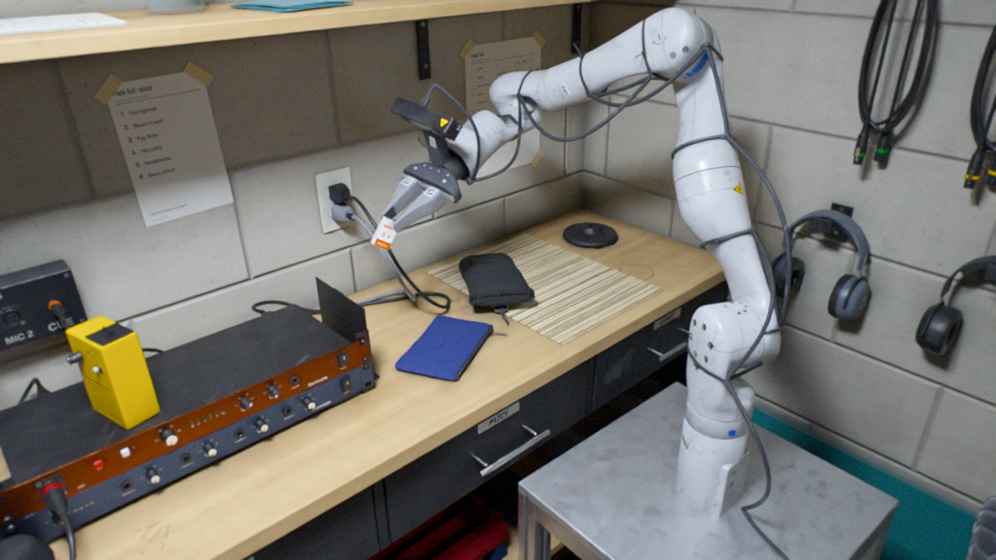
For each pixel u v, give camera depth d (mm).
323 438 969
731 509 1028
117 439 823
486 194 1526
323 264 1295
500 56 1420
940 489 1305
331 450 947
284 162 1173
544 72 1116
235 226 1151
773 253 1409
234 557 808
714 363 902
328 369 994
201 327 1170
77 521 813
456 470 1068
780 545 967
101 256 1024
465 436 1055
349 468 914
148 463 851
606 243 1538
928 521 1307
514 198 1592
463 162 1175
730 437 956
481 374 1106
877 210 1228
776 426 1507
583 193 1755
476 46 1369
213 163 1090
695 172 927
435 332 1191
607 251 1525
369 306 1312
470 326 1211
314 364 974
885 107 1165
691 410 974
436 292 1344
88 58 929
